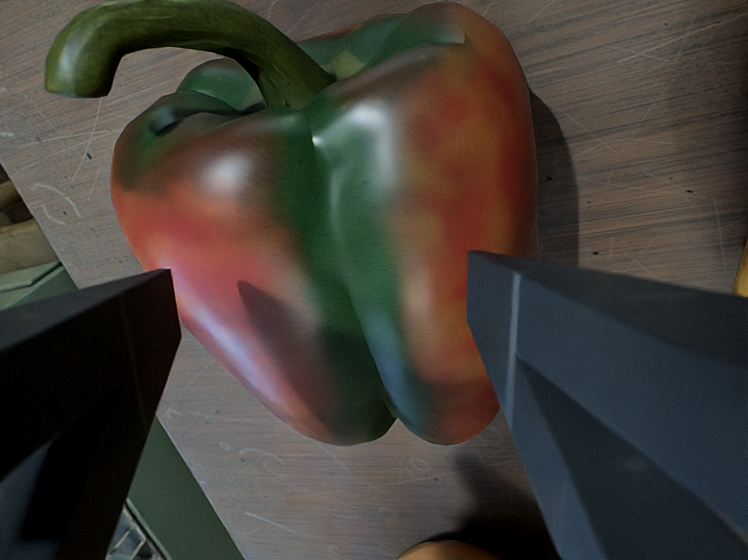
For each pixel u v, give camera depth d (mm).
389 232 94
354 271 99
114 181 105
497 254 81
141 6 87
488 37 100
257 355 108
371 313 103
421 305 100
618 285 59
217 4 94
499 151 95
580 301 54
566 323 57
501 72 98
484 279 79
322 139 93
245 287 98
